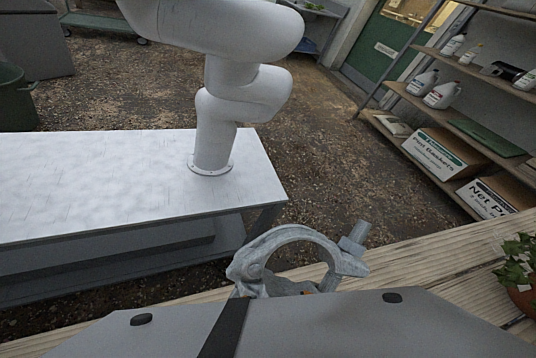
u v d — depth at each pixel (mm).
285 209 1395
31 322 797
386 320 67
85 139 678
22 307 822
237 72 371
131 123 1711
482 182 1521
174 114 1910
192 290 970
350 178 1745
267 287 165
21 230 458
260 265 160
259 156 781
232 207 602
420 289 90
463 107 2002
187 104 2068
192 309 85
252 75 400
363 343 57
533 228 698
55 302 851
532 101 1276
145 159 667
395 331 61
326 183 1647
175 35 242
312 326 67
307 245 1241
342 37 3390
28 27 1621
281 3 3784
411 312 71
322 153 1918
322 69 3672
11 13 1513
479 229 647
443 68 2148
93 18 2845
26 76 1783
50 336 314
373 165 1937
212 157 626
